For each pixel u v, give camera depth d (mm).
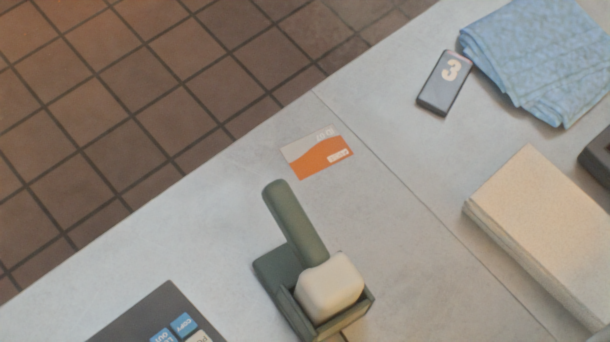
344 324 1043
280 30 2401
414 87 1252
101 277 1069
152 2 2399
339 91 1234
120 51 2312
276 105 2287
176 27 2368
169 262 1088
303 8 2445
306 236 999
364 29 2435
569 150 1232
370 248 1128
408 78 1258
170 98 2262
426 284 1113
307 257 996
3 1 2348
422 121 1226
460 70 1260
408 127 1219
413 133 1216
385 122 1219
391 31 2442
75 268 1070
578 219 1135
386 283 1107
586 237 1124
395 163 1190
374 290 1101
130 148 2181
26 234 2044
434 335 1082
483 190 1140
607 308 1080
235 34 2378
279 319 1070
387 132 1212
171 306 1017
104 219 2085
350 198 1158
